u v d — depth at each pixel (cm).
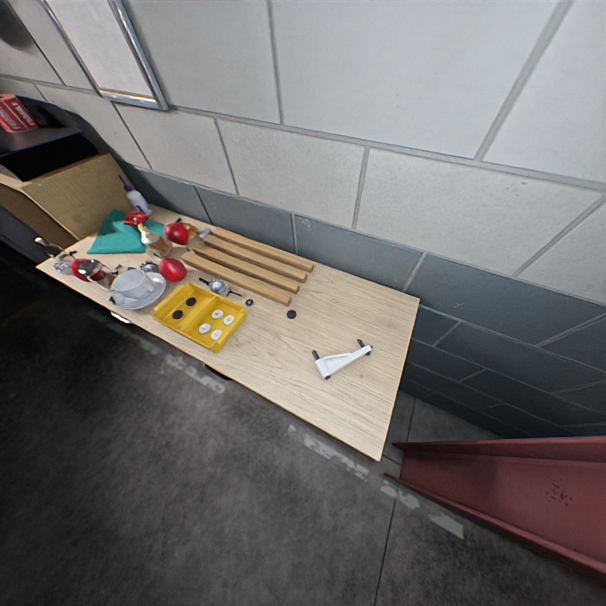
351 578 87.9
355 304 63.6
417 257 55.5
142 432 117.0
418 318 73.6
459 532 95.9
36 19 52.7
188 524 96.5
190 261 68.7
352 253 64.5
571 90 27.1
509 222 40.8
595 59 24.9
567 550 29.0
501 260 46.7
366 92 35.9
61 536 94.0
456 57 29.1
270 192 60.9
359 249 62.1
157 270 69.3
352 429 44.9
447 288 58.7
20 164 72.8
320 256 71.9
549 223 38.2
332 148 44.9
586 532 33.3
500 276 49.8
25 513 98.1
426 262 55.5
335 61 34.7
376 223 53.4
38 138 68.7
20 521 96.6
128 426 118.6
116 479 105.4
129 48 46.7
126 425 118.8
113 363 139.1
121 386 130.8
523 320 55.7
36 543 92.7
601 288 42.3
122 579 87.2
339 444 114.7
